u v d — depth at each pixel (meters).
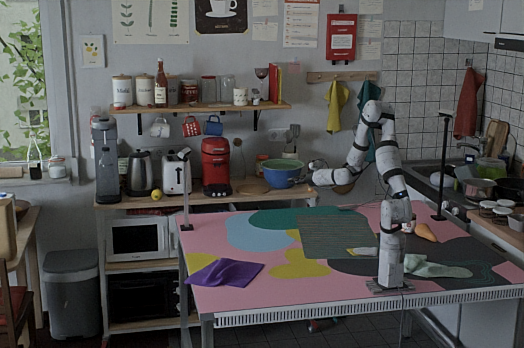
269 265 2.622
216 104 3.584
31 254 3.638
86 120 3.610
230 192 3.444
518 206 3.193
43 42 3.514
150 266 3.440
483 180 3.350
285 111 3.836
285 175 3.524
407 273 2.552
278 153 3.896
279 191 3.544
